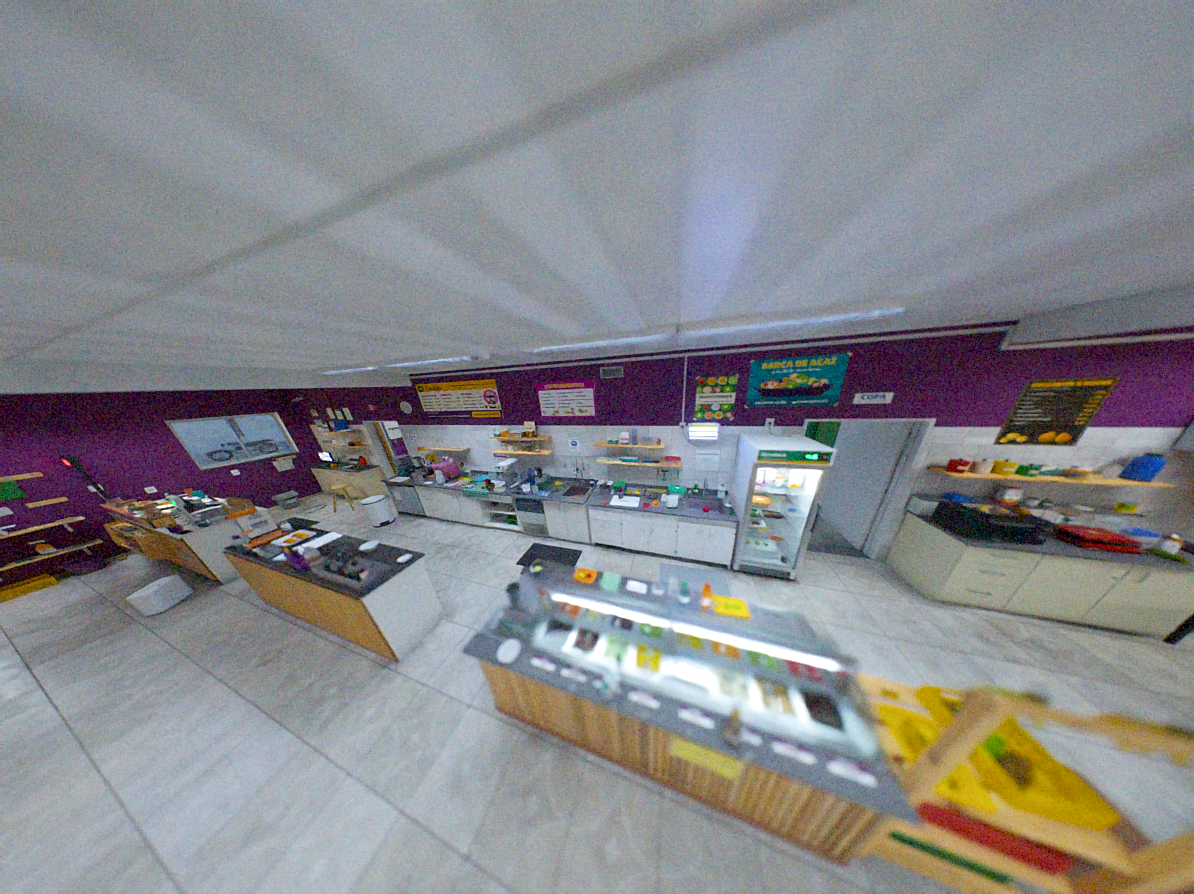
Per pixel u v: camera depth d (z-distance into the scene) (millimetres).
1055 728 1460
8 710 1814
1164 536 1798
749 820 1173
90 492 3398
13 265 593
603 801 1285
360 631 1969
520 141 349
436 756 1475
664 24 249
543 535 3552
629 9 238
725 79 297
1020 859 881
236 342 1447
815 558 2904
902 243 704
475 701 1727
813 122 353
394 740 1552
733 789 1119
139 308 886
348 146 353
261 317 1044
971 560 2047
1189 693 1581
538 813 1258
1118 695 1589
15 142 326
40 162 354
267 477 4878
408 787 1363
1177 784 1248
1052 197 540
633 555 3112
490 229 551
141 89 278
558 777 1371
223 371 2350
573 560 3071
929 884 1037
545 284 858
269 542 2450
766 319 1411
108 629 2442
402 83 285
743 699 1114
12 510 2999
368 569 1977
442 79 283
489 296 941
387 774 1414
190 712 1747
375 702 1750
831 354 2285
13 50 244
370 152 363
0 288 697
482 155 367
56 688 1942
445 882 1093
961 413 2165
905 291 1136
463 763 1441
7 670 2099
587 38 256
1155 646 1847
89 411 3373
